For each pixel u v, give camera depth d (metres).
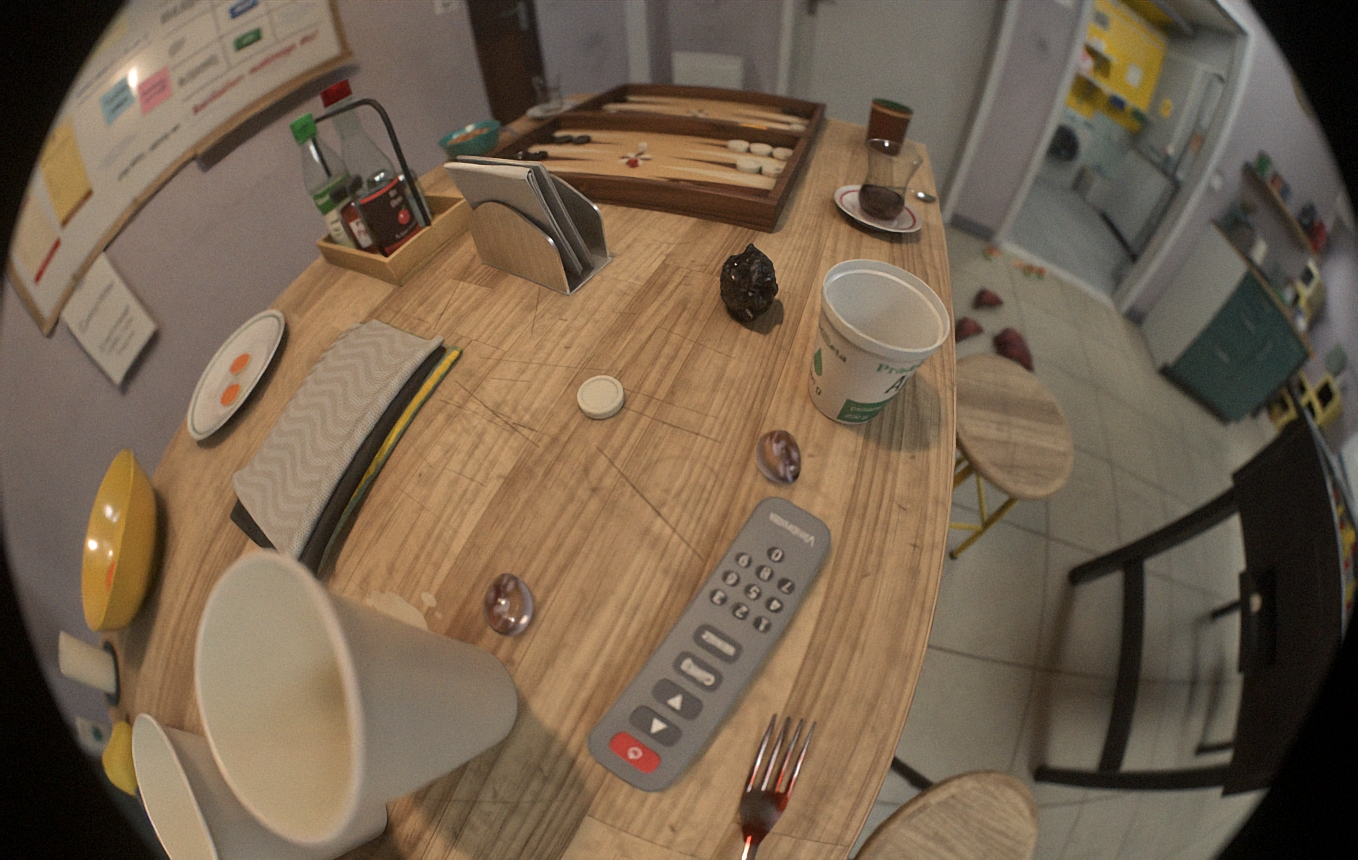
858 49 1.357
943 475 0.233
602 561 0.210
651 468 0.241
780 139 0.485
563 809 0.133
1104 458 1.019
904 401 0.266
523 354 0.293
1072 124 2.074
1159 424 1.087
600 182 0.394
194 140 0.268
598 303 0.322
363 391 0.261
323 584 0.189
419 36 0.647
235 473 0.210
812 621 0.189
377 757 0.058
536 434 0.254
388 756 0.062
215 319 0.495
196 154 0.276
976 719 0.648
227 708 0.050
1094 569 0.713
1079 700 0.597
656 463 0.243
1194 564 0.704
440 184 0.502
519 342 0.300
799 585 0.185
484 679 0.140
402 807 0.117
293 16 0.304
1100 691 0.590
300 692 0.088
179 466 0.227
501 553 0.210
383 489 0.230
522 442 0.251
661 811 0.135
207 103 0.250
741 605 0.179
